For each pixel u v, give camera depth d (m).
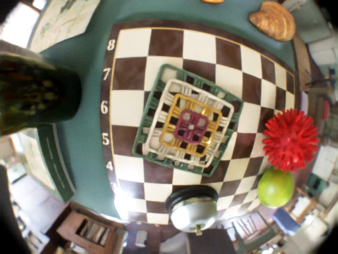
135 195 0.122
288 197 0.060
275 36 0.079
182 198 0.111
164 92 0.095
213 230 0.779
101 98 0.098
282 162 0.062
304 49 0.634
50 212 0.579
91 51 0.098
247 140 0.111
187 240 0.613
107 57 0.089
